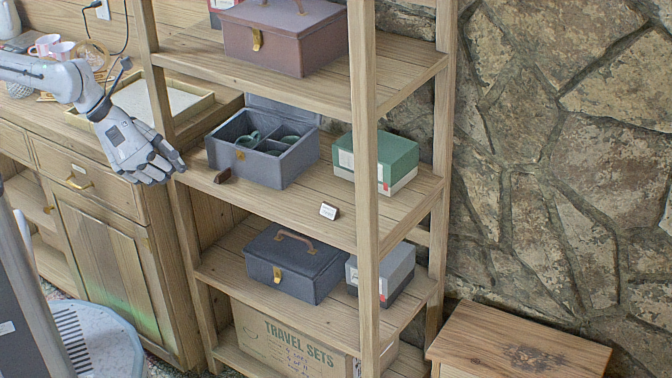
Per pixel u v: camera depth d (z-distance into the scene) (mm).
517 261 1848
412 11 1662
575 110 1512
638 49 1361
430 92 1746
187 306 2144
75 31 2447
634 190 1528
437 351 1783
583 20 1395
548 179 1671
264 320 2061
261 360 2197
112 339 2109
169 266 2022
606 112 1467
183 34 1749
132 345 2088
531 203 1730
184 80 2148
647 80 1378
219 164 1828
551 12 1430
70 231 2218
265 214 1712
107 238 2077
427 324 2086
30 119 2014
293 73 1514
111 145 1514
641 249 1586
